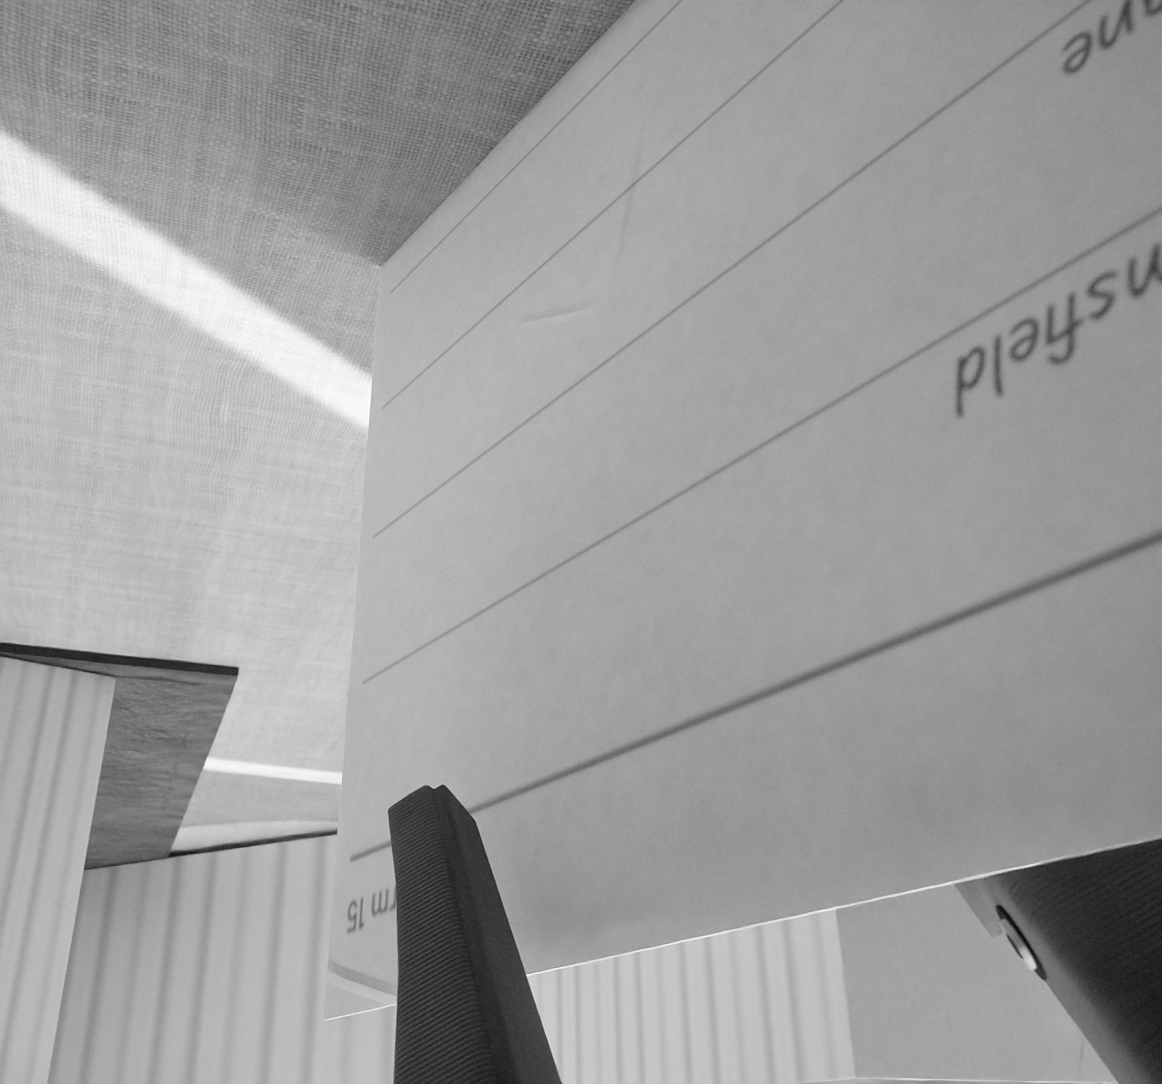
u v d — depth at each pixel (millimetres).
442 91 131
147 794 357
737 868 77
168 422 187
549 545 105
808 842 73
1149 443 62
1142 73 69
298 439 192
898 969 225
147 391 180
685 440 94
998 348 72
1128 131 69
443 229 143
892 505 75
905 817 68
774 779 76
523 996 80
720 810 79
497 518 113
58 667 266
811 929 226
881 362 79
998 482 69
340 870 119
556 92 129
